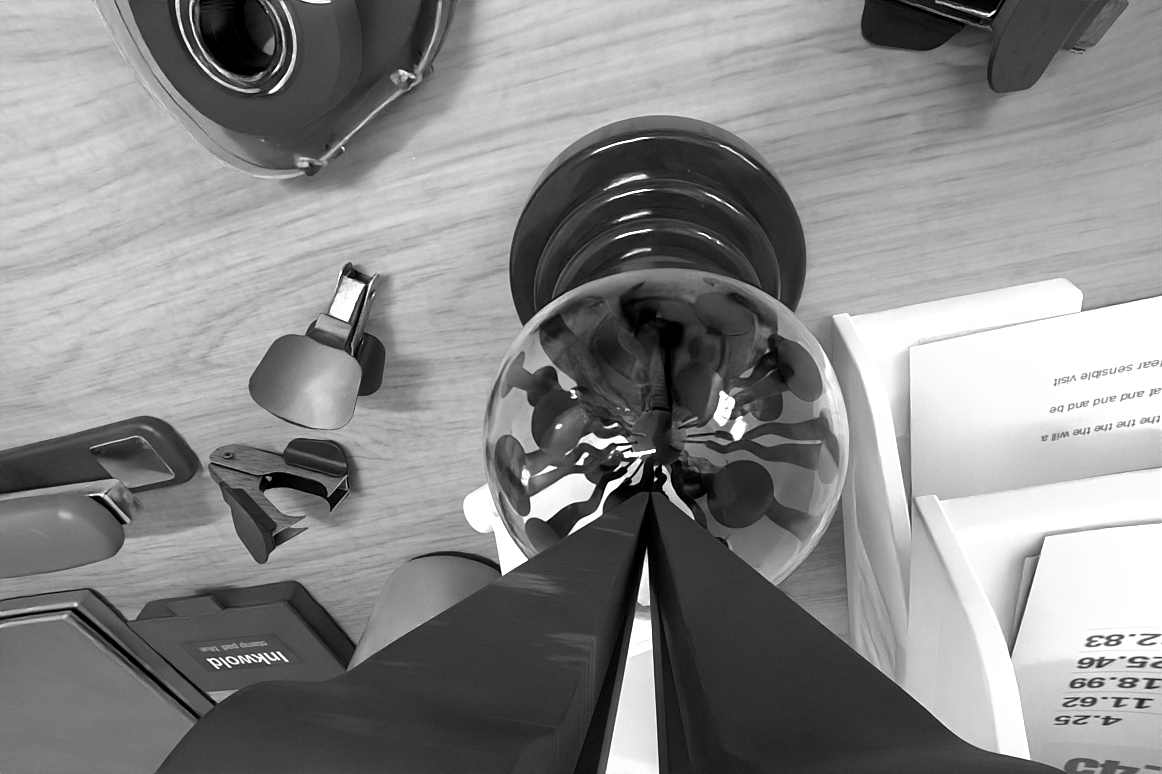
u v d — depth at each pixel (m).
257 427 0.282
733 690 0.053
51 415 0.286
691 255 0.170
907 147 0.196
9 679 0.388
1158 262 0.211
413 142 0.204
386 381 0.262
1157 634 0.159
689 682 0.060
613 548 0.080
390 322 0.245
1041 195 0.201
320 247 0.228
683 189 0.176
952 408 0.233
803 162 0.201
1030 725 0.190
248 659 0.366
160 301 0.246
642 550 0.098
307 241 0.227
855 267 0.220
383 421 0.275
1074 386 0.224
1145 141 0.190
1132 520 0.140
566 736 0.051
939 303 0.221
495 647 0.058
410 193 0.214
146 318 0.251
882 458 0.196
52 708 0.410
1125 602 0.153
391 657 0.055
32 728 0.425
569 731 0.052
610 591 0.069
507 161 0.206
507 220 0.218
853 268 0.220
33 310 0.252
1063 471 0.247
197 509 0.317
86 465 0.293
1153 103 0.184
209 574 0.349
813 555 0.308
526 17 0.181
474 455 0.284
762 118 0.194
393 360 0.256
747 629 0.063
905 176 0.201
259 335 0.253
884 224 0.211
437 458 0.286
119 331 0.256
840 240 0.215
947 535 0.147
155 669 0.396
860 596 0.281
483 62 0.189
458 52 0.188
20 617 0.356
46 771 0.464
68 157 0.214
